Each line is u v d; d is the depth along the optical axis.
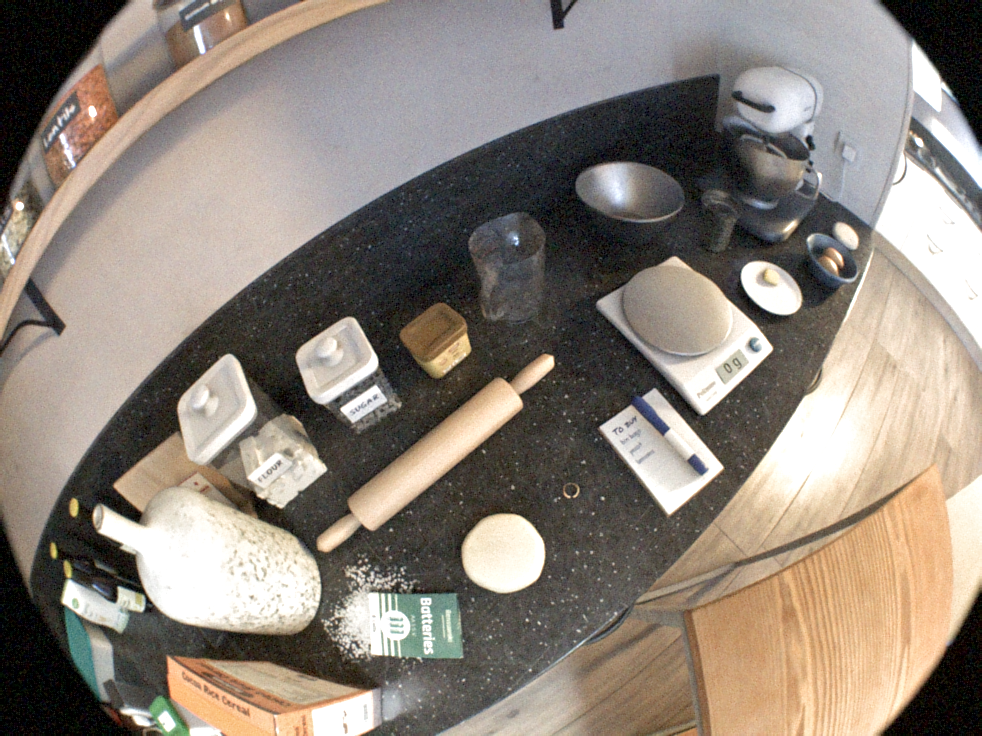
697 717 0.287
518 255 0.738
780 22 0.512
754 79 0.464
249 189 0.421
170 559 0.258
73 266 0.265
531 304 0.669
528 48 0.519
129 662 0.334
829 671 0.234
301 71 0.355
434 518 0.501
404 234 0.629
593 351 0.605
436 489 0.522
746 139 0.695
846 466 1.210
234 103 0.326
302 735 0.204
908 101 0.332
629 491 0.486
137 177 0.287
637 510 0.471
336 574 0.468
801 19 0.448
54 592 0.311
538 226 0.777
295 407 0.623
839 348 1.502
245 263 0.485
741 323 0.567
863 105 0.487
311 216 0.514
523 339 0.634
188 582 0.256
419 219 0.628
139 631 0.388
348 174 0.509
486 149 0.611
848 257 0.599
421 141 0.545
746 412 0.515
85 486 0.399
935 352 1.340
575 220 0.775
